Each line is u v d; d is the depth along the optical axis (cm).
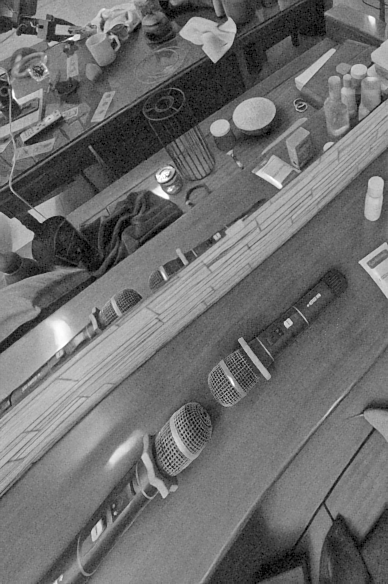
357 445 60.2
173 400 43.2
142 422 41.7
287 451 38.7
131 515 33.9
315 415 41.0
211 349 47.6
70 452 40.3
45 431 39.1
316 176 55.2
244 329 49.3
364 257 55.4
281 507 55.6
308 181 54.2
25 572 34.9
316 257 56.3
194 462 38.6
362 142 61.1
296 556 51.7
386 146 70.5
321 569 50.8
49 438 40.4
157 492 35.3
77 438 41.1
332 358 45.6
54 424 39.7
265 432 40.1
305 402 42.1
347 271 54.1
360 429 61.9
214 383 40.0
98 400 44.1
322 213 61.7
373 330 47.6
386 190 63.4
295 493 56.6
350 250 56.5
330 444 60.7
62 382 36.8
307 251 57.1
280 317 47.3
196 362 46.5
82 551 32.6
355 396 65.8
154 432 40.9
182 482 37.6
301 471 58.4
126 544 35.0
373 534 52.0
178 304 46.1
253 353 42.4
